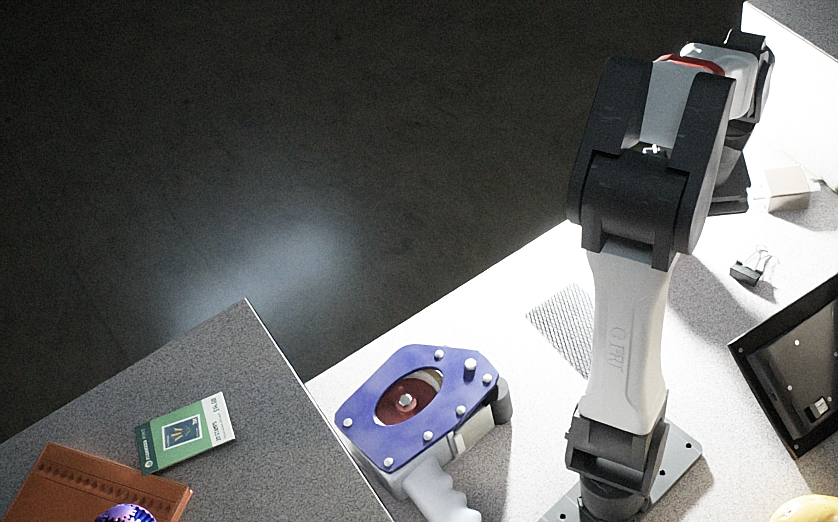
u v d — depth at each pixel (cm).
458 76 275.1
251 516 80.1
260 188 261.6
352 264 239.2
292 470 82.2
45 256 260.9
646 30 273.1
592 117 67.7
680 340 103.7
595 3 284.4
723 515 90.9
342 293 234.2
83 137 289.5
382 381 99.8
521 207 240.6
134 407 89.2
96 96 300.9
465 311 111.3
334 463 81.9
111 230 262.3
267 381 88.3
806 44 103.1
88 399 90.7
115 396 90.4
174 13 321.2
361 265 238.5
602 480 87.1
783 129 114.8
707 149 64.2
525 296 111.0
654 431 83.5
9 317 249.4
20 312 249.8
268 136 274.0
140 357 233.3
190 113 286.8
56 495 83.4
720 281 107.4
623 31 274.5
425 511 93.1
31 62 319.8
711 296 106.4
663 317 77.1
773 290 105.3
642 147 245.7
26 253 263.0
